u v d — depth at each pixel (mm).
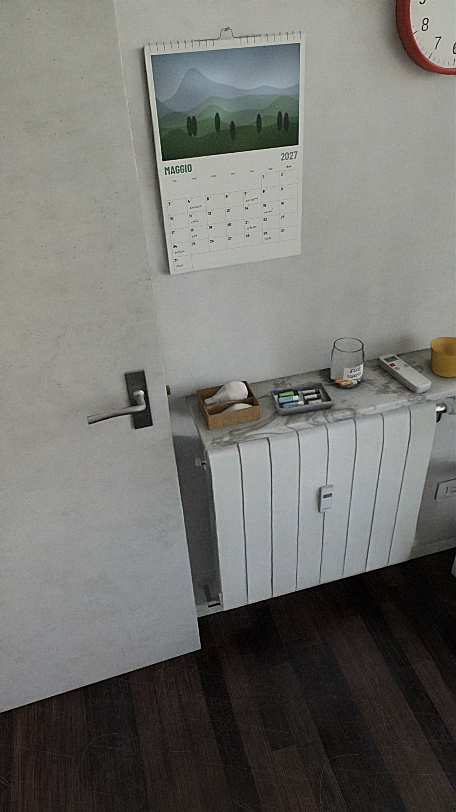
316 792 1521
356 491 1652
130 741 1649
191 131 1103
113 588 1575
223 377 1453
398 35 1117
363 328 1485
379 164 1252
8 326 1085
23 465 1267
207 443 1297
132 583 1587
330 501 1628
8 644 1571
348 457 1565
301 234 1294
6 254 1013
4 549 1382
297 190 1223
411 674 1765
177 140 1105
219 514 1553
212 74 1059
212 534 1715
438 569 2071
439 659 1799
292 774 1559
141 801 1525
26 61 870
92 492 1367
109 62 903
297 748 1612
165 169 1128
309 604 1982
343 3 1061
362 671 1780
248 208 1216
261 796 1520
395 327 1511
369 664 1797
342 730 1643
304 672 1787
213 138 1121
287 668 1801
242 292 1335
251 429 1327
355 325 1473
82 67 896
